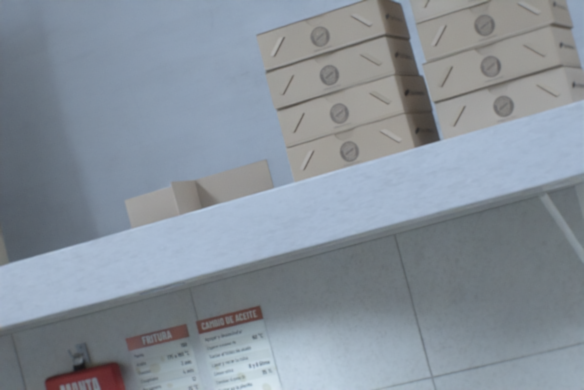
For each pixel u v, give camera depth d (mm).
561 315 2576
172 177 2862
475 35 2043
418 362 2689
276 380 2803
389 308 2706
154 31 2862
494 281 2623
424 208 2050
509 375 2620
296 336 2785
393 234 2697
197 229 2195
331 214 2107
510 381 2620
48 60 2964
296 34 2163
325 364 2764
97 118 2924
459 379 2659
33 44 2977
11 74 3002
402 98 2119
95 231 2939
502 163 2002
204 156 2832
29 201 3000
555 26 2029
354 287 2732
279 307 2796
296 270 2778
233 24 2793
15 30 2993
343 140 2147
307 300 2772
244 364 2828
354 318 2735
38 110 2979
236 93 2797
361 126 2135
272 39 2177
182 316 2881
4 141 3017
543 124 1976
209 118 2823
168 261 2218
